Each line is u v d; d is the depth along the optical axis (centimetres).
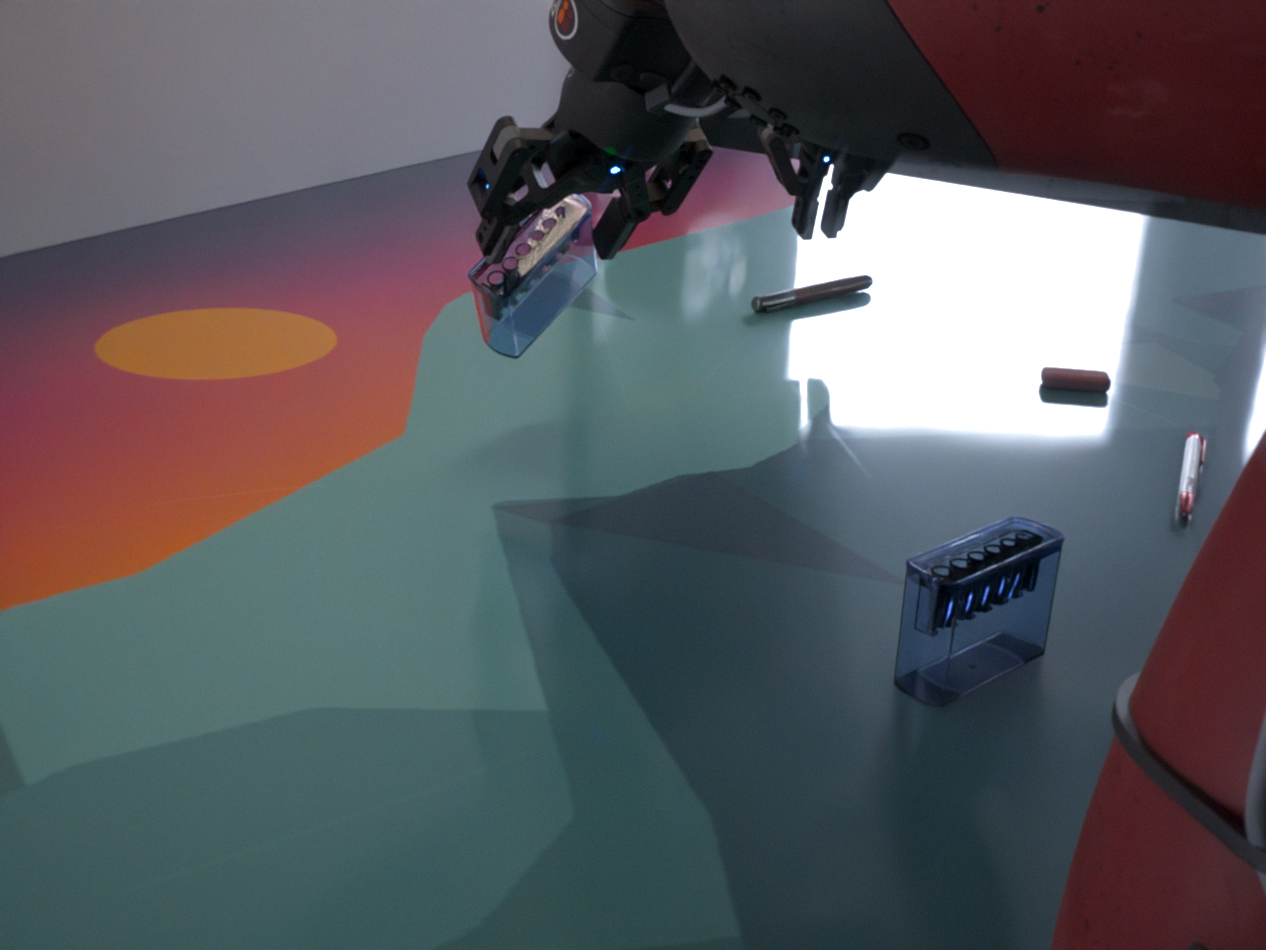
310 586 81.8
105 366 112.9
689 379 115.4
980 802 65.8
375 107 175.9
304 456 98.5
